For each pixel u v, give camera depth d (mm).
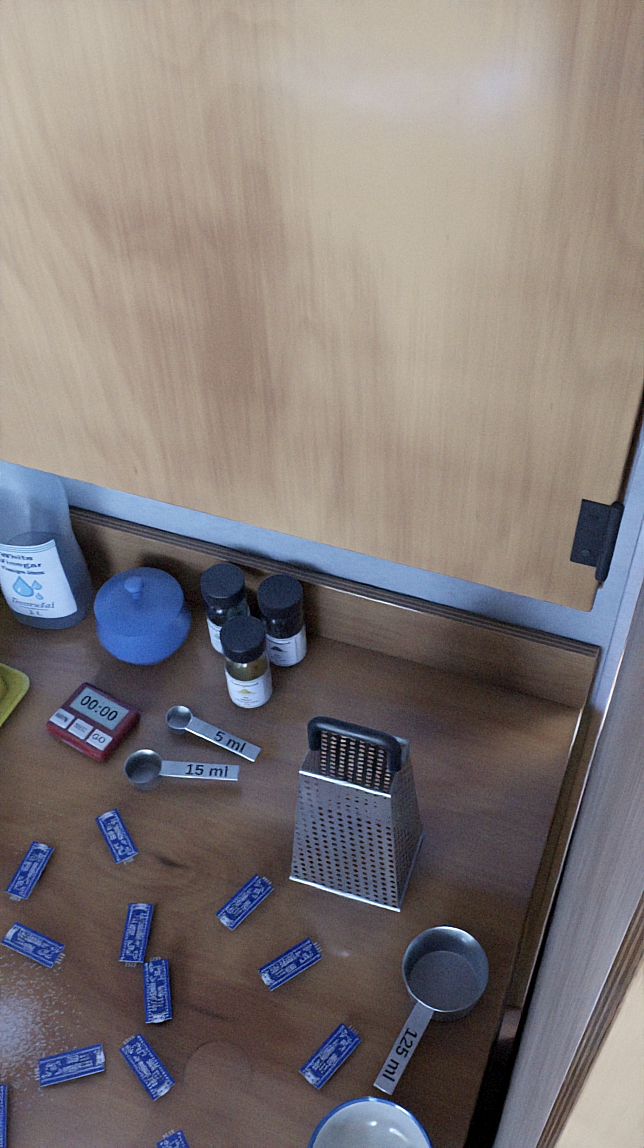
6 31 456
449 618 1149
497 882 1067
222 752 1163
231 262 504
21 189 515
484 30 390
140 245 515
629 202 418
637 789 245
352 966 1021
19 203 521
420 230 458
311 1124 940
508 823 1104
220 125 454
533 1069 446
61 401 616
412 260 470
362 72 416
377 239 468
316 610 1216
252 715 1190
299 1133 936
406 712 1187
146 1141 935
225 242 497
